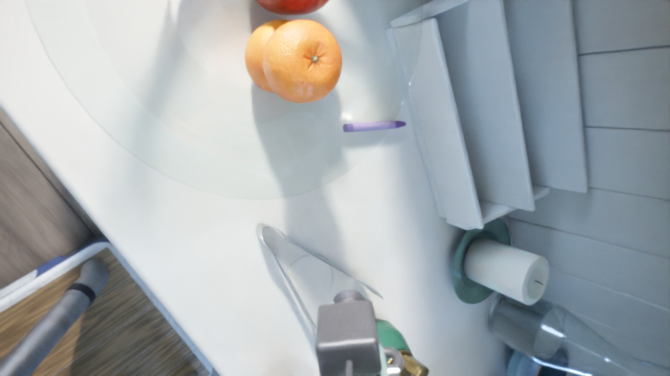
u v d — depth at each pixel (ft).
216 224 1.201
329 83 0.966
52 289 2.781
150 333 3.222
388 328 1.571
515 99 1.364
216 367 1.294
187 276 1.180
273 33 0.951
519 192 1.566
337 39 1.319
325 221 1.428
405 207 1.645
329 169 1.396
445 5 1.285
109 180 1.019
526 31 1.390
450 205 1.663
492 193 1.689
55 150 0.944
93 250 2.887
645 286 1.660
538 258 1.676
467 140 1.640
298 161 1.320
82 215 3.206
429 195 1.715
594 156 1.511
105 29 0.955
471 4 1.300
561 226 1.831
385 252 1.628
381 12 1.398
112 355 3.087
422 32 1.289
